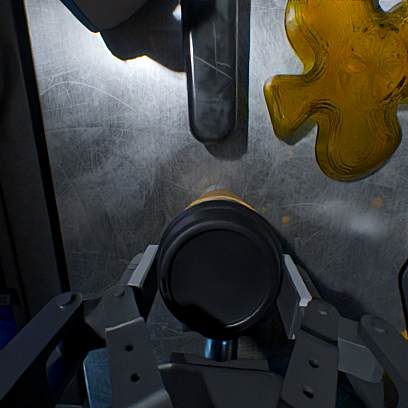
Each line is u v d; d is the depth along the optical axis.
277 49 0.179
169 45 0.183
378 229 0.206
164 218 0.217
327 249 0.213
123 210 0.218
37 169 0.229
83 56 0.189
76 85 0.195
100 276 0.237
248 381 0.066
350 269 0.216
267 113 0.190
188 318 0.113
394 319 0.225
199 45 0.147
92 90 0.195
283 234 0.213
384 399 0.081
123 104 0.196
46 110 0.201
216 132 0.159
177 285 0.111
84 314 0.090
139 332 0.072
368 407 0.081
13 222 0.245
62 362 0.087
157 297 0.238
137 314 0.085
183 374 0.067
